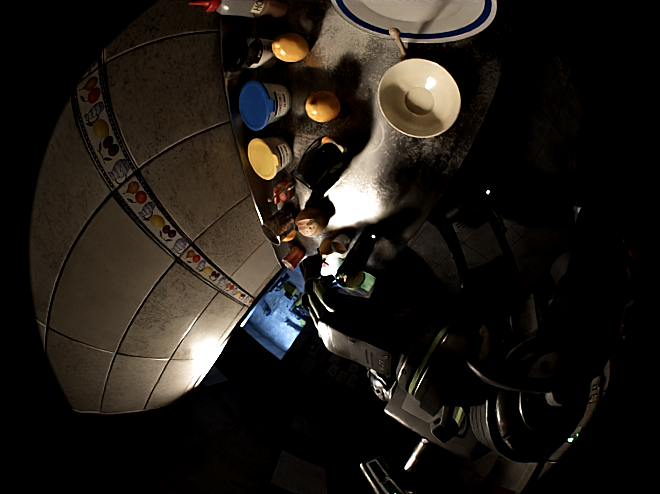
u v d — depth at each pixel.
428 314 2.203
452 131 0.152
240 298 0.649
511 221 0.636
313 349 2.777
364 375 2.615
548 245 0.434
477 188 0.481
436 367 0.053
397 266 1.784
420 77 0.107
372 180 0.312
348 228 0.474
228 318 0.604
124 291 0.131
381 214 0.368
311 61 0.147
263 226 0.530
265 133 0.336
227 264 0.493
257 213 0.533
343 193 0.382
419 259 1.499
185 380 0.354
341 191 0.381
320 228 0.451
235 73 0.147
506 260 0.352
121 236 0.114
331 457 0.788
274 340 6.086
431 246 1.293
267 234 0.560
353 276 0.355
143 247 0.177
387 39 0.077
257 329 6.255
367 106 0.193
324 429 1.451
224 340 0.618
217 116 0.206
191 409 0.516
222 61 0.101
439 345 0.063
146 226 0.173
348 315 0.112
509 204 0.587
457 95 0.088
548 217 0.364
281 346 5.970
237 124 0.251
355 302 0.114
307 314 6.606
